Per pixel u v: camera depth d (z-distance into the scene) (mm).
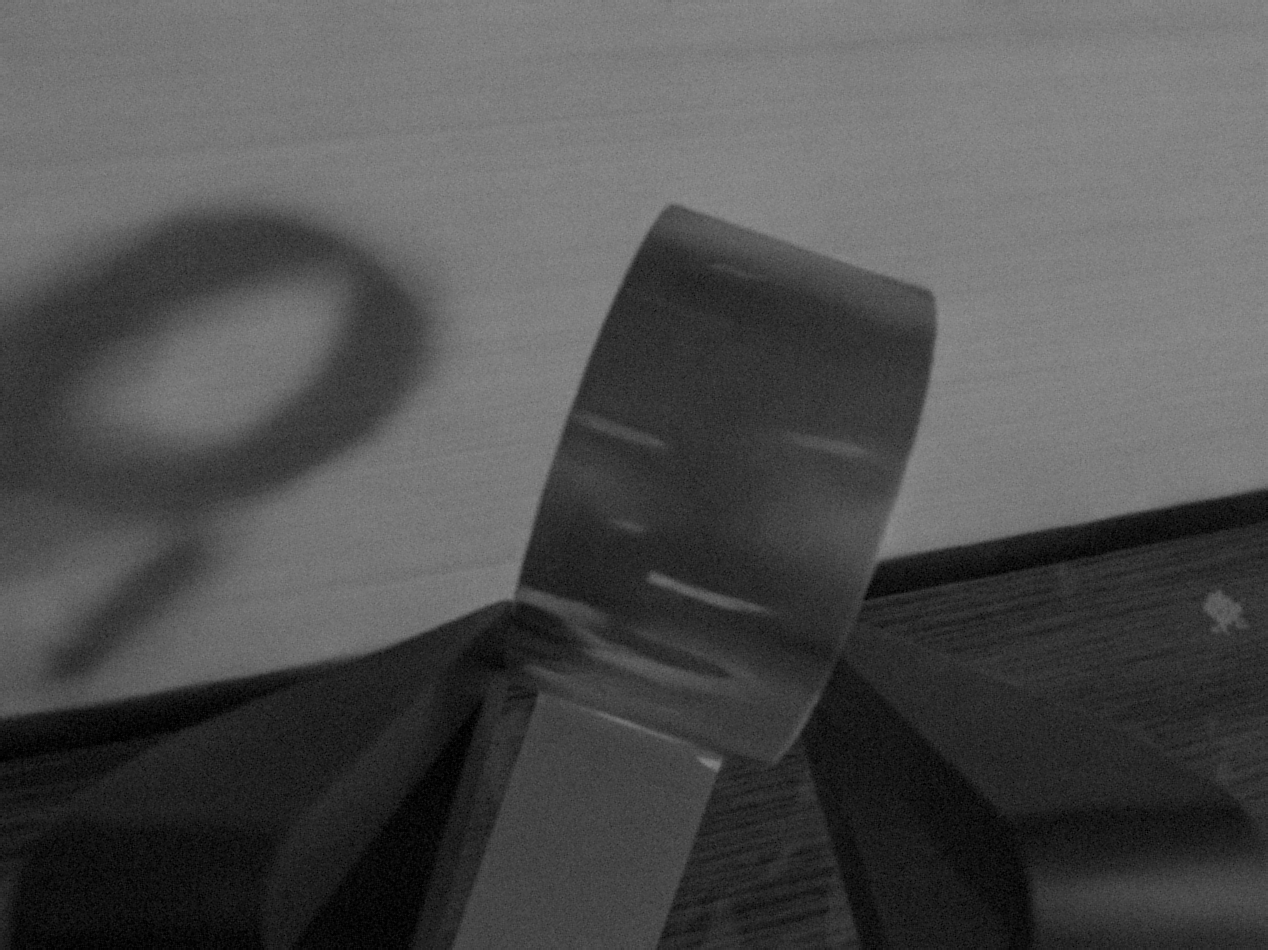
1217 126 245
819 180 229
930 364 111
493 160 203
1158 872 68
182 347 224
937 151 230
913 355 111
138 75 170
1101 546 452
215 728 89
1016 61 214
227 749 84
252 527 286
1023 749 83
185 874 68
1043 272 277
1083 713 91
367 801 86
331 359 238
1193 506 440
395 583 330
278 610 327
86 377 224
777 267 118
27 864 68
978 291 277
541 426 280
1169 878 68
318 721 92
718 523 105
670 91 200
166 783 77
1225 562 387
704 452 105
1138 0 208
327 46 175
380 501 291
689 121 207
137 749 315
